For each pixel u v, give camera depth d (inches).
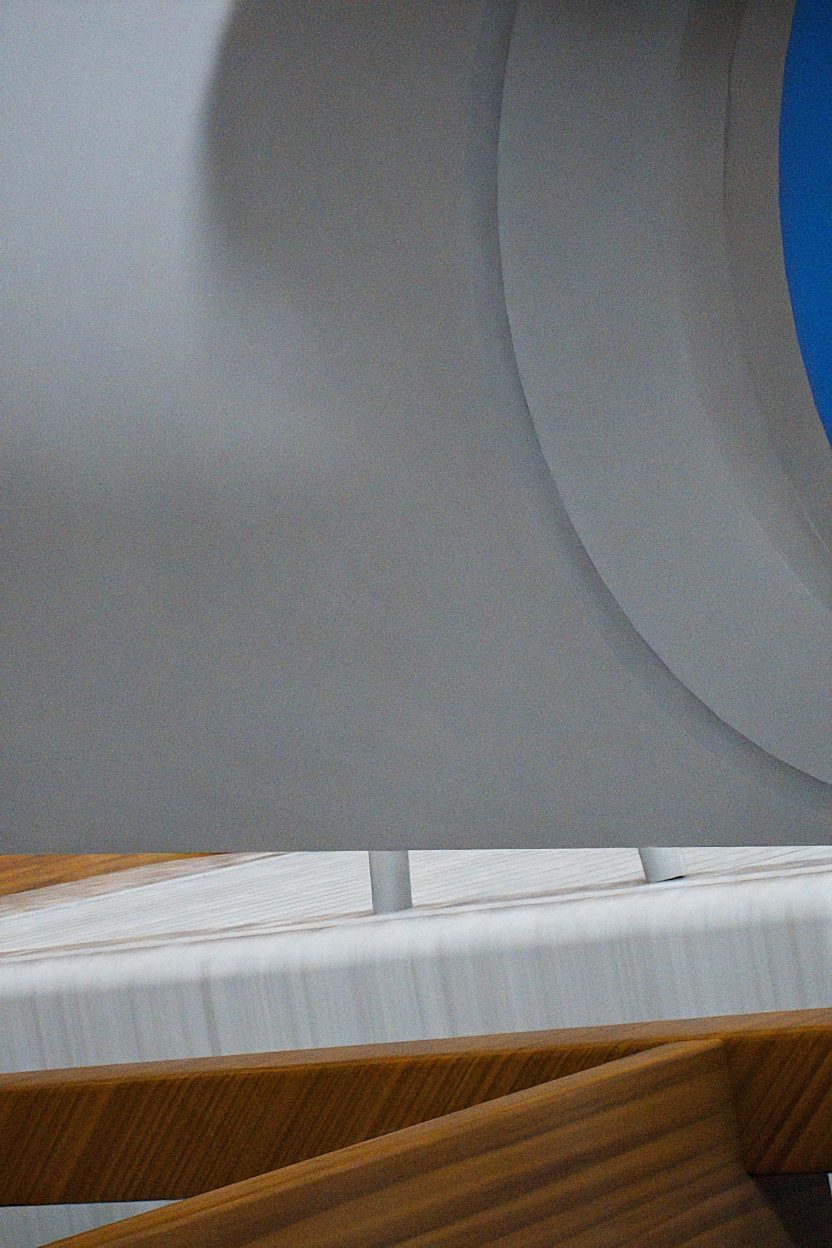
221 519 5.12
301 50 4.80
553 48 4.52
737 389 4.46
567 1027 38.81
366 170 4.66
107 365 5.20
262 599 5.17
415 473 4.72
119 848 6.82
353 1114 35.45
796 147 4.19
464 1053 34.50
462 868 51.09
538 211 4.52
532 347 4.54
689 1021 33.80
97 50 5.21
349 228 4.69
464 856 54.58
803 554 4.58
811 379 4.25
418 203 4.57
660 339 4.52
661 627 4.68
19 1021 44.81
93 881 66.63
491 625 4.80
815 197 4.16
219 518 5.12
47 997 44.42
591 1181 30.53
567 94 4.51
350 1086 35.43
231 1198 27.29
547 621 4.70
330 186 4.72
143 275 5.08
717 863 43.21
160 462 5.17
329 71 4.74
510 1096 30.67
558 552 4.61
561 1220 30.15
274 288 4.84
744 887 37.39
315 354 4.80
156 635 5.46
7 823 6.74
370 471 4.79
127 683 5.65
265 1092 36.24
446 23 4.56
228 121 4.91
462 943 39.77
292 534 5.01
